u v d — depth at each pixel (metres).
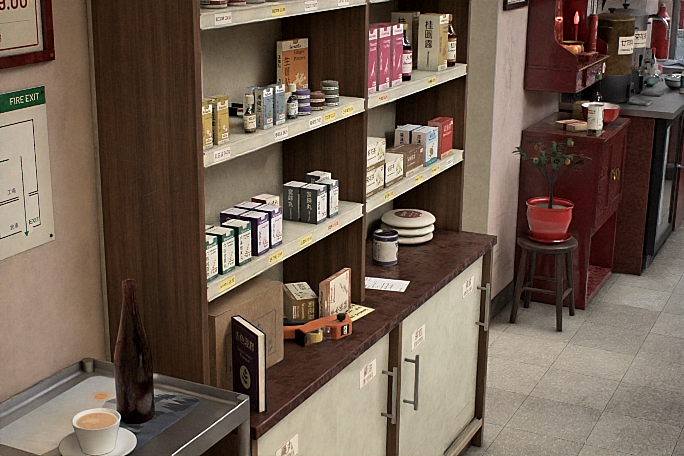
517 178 5.140
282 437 2.399
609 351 4.688
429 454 3.344
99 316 2.348
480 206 4.793
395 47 2.977
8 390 2.114
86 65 2.194
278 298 2.530
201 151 2.144
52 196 2.155
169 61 2.105
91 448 1.895
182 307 2.249
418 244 3.509
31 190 2.090
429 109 3.586
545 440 3.883
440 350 3.301
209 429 1.975
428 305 3.147
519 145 5.095
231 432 2.275
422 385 3.196
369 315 2.882
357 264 2.947
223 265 2.302
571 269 5.017
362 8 2.746
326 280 2.804
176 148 2.151
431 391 3.278
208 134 2.179
